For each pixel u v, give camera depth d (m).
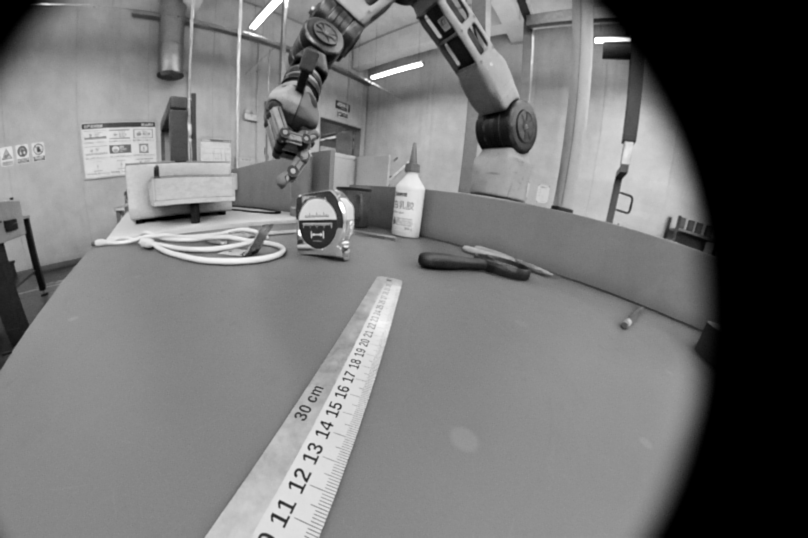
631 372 0.106
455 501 0.059
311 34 0.278
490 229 0.423
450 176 4.745
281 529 0.053
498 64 0.368
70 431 0.067
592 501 0.050
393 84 5.105
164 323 0.142
